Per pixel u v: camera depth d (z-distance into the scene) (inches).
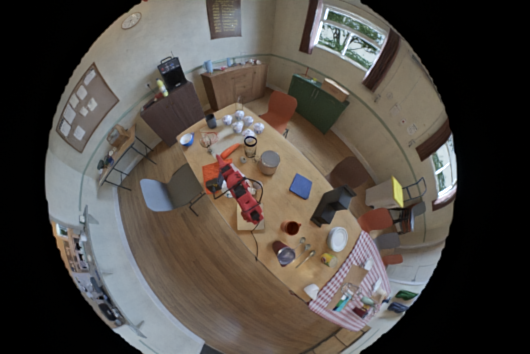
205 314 27.26
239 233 22.69
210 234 46.80
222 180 13.36
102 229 22.48
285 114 48.17
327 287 15.59
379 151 44.19
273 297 34.17
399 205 25.73
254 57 58.14
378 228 25.63
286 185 26.86
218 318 26.81
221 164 14.18
